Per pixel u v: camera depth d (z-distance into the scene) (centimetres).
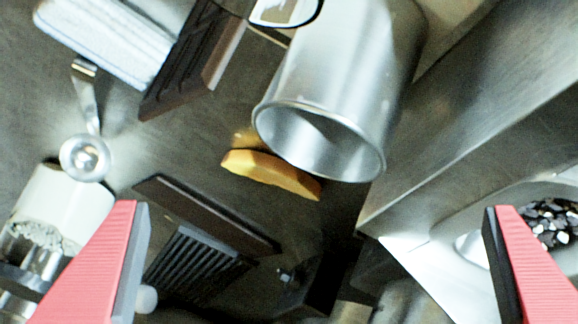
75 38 68.6
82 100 80.2
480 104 49.5
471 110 50.5
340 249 99.5
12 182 117.6
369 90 51.9
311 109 50.6
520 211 58.1
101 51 69.2
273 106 51.7
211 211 100.0
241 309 139.5
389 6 53.4
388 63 53.0
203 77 36.3
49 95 86.7
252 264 113.4
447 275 65.3
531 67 44.6
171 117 82.0
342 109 50.9
